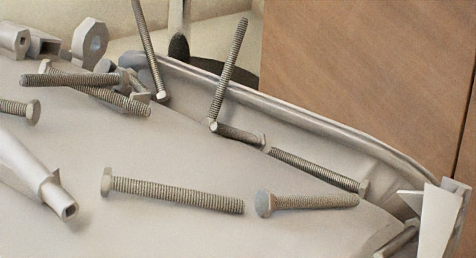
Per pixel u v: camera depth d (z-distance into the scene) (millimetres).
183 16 1232
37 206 350
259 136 511
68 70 492
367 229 386
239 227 354
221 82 510
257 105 515
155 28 1629
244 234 350
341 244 361
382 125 767
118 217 348
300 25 872
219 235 346
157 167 386
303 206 377
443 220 388
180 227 347
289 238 353
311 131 506
